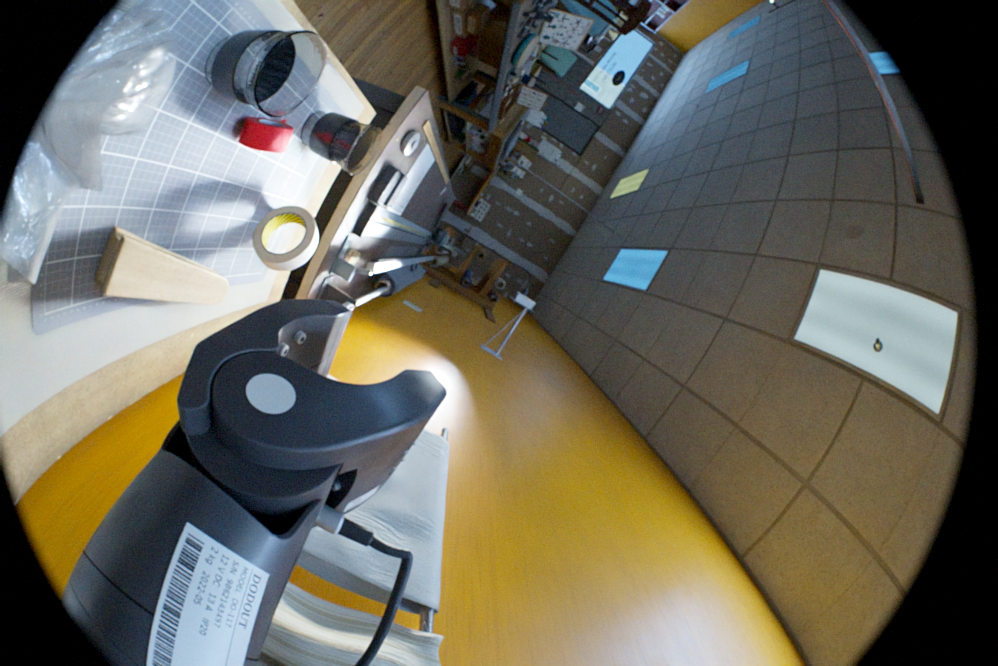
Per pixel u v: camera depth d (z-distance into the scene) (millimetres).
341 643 150
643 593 500
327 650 136
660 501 1093
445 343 1433
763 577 663
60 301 71
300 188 449
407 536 327
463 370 1252
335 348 185
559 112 5534
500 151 3174
